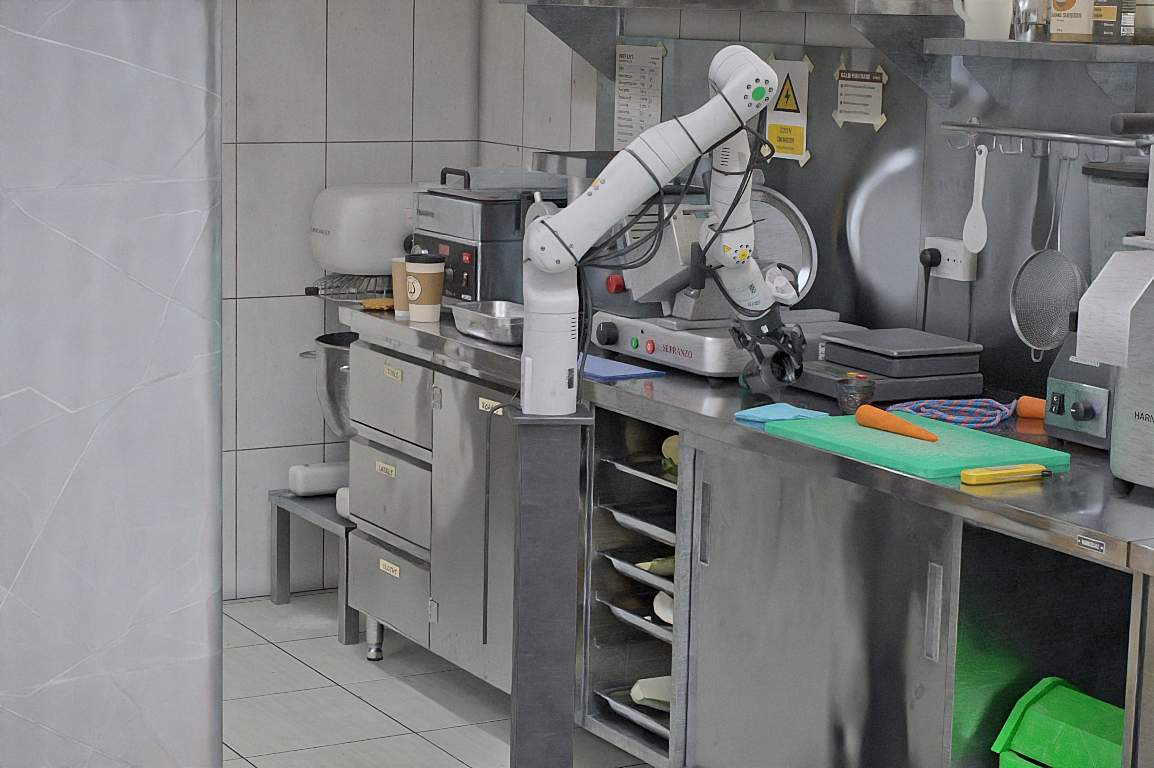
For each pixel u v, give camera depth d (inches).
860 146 194.65
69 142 8.22
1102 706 144.69
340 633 231.60
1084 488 144.92
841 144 196.88
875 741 154.46
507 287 211.21
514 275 211.38
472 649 203.62
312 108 243.43
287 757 197.00
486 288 210.17
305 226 245.03
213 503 8.71
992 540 146.70
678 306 185.79
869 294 194.81
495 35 248.72
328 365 234.29
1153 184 142.41
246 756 197.00
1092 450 157.37
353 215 229.94
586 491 186.61
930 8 178.81
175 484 8.61
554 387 157.52
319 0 242.01
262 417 245.89
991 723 148.96
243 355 243.78
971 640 147.09
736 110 155.80
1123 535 132.21
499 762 197.01
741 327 169.75
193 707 8.78
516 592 161.01
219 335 8.64
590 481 186.51
